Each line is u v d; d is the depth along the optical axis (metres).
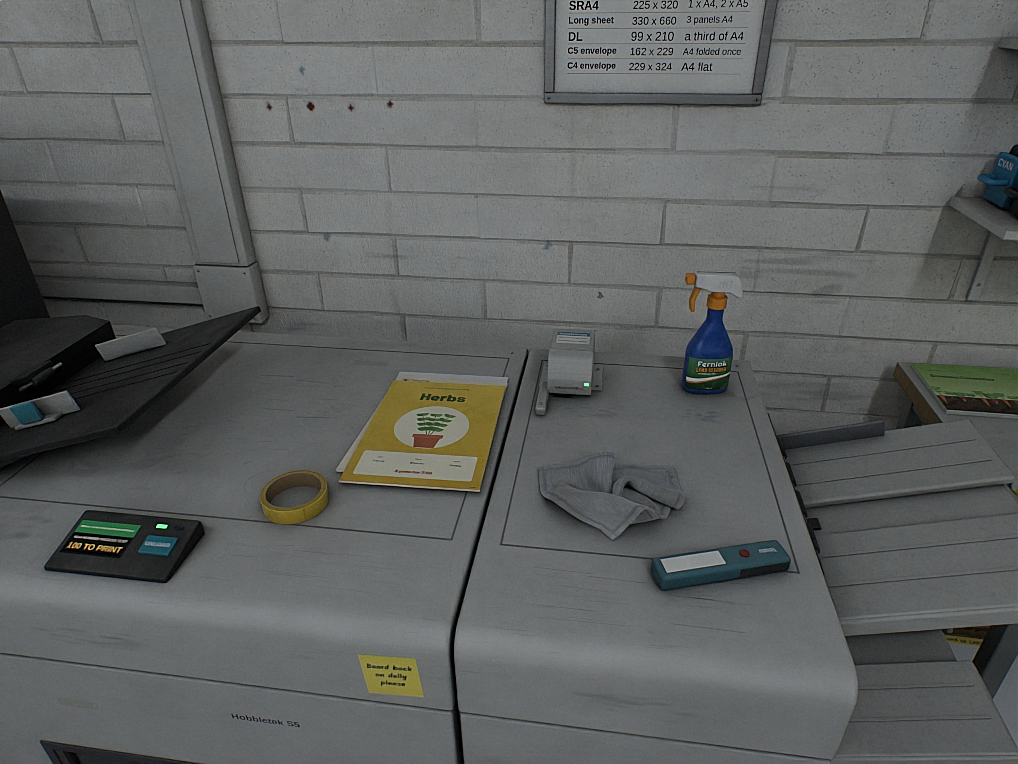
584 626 0.758
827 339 1.662
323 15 1.459
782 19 1.342
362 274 1.757
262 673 0.825
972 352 1.626
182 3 1.440
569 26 1.397
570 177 1.555
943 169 1.435
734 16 1.347
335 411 1.160
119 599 0.809
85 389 1.087
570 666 0.738
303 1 1.451
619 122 1.481
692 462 1.023
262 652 0.804
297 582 0.820
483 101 1.500
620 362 1.305
